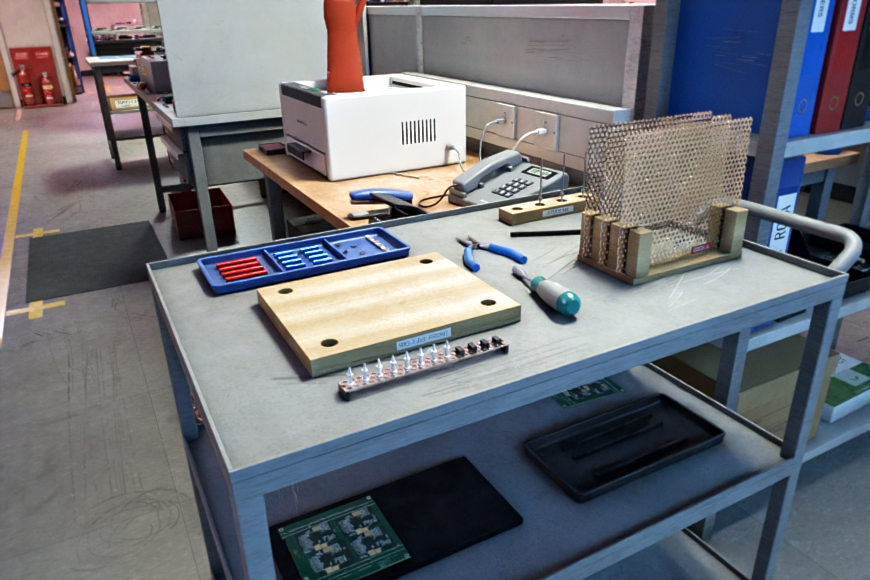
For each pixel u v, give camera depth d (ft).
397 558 2.792
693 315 2.724
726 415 3.770
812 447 5.479
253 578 1.971
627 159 3.015
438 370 2.359
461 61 6.680
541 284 2.854
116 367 7.709
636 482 3.266
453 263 3.114
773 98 3.805
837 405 5.733
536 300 2.889
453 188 4.977
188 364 2.354
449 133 6.011
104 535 5.263
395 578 2.739
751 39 4.074
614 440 3.513
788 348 5.341
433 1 8.618
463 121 6.038
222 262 3.280
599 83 5.030
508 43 5.929
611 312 2.765
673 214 3.097
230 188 15.100
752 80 4.127
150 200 14.299
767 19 3.959
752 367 5.083
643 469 3.257
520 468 3.380
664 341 2.520
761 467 3.351
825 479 5.703
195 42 7.573
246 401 2.199
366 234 3.682
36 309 9.231
